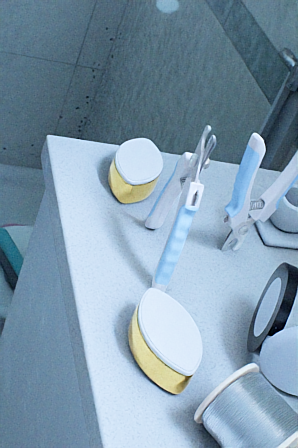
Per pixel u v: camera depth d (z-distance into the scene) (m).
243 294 0.594
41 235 0.709
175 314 0.506
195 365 0.475
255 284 0.610
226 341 0.545
